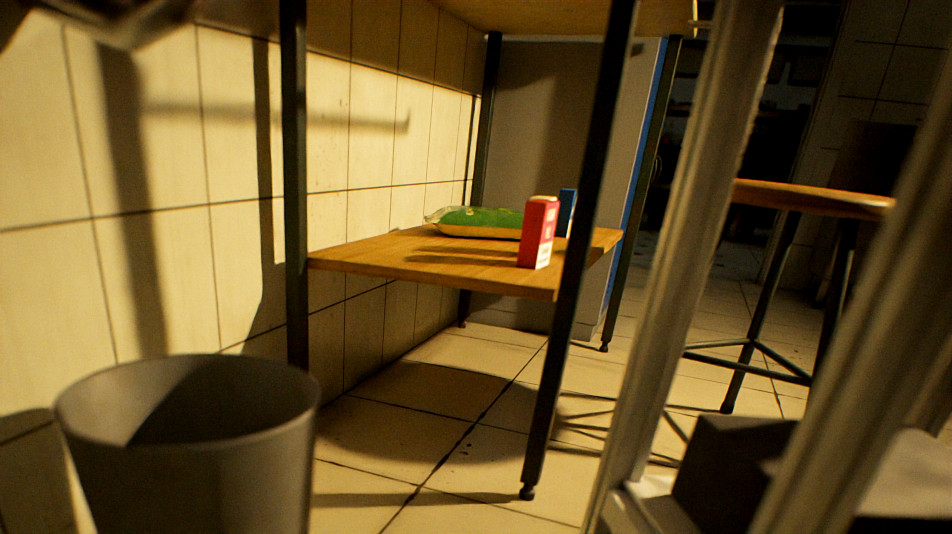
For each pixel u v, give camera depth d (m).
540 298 0.812
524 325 1.799
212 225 0.799
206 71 0.707
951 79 0.272
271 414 0.673
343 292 1.180
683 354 1.077
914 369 0.329
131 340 0.731
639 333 0.630
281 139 0.874
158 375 0.650
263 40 0.776
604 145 0.673
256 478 0.508
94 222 0.634
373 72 1.043
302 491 0.574
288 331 0.985
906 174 0.303
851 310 0.345
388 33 1.049
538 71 1.461
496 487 0.984
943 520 0.463
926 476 0.524
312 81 0.897
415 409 1.250
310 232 1.015
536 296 0.813
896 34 2.129
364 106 1.051
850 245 0.879
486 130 1.509
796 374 1.031
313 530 0.858
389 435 1.137
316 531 0.856
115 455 0.470
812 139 2.412
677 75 4.181
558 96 1.471
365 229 1.187
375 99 1.077
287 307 0.964
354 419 1.194
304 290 0.951
